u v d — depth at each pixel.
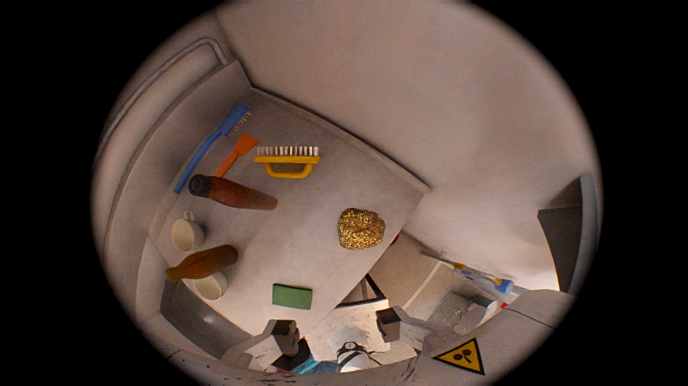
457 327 0.827
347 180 0.383
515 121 0.108
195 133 0.313
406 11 0.063
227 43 0.186
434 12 0.051
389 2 0.057
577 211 0.079
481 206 0.307
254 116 0.382
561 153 0.077
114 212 0.137
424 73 0.139
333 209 0.369
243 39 0.170
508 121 0.116
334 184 0.377
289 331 0.054
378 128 0.310
